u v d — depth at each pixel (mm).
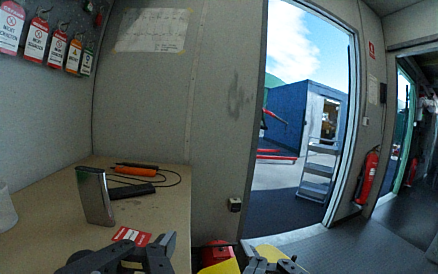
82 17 393
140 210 365
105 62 649
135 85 712
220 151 855
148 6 650
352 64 1099
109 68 661
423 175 2294
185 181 614
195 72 769
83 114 590
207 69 782
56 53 317
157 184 543
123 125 724
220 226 924
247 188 917
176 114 781
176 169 729
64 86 423
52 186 306
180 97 774
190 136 811
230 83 818
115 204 355
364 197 1081
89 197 243
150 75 723
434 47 581
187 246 276
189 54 751
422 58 1278
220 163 865
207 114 815
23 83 226
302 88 4750
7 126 186
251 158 895
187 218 379
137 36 670
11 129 200
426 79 1548
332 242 1004
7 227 104
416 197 1444
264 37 816
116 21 621
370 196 1293
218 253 686
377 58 1093
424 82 1534
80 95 545
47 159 353
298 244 1046
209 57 775
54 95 374
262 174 2810
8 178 181
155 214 366
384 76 1151
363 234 1009
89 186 241
